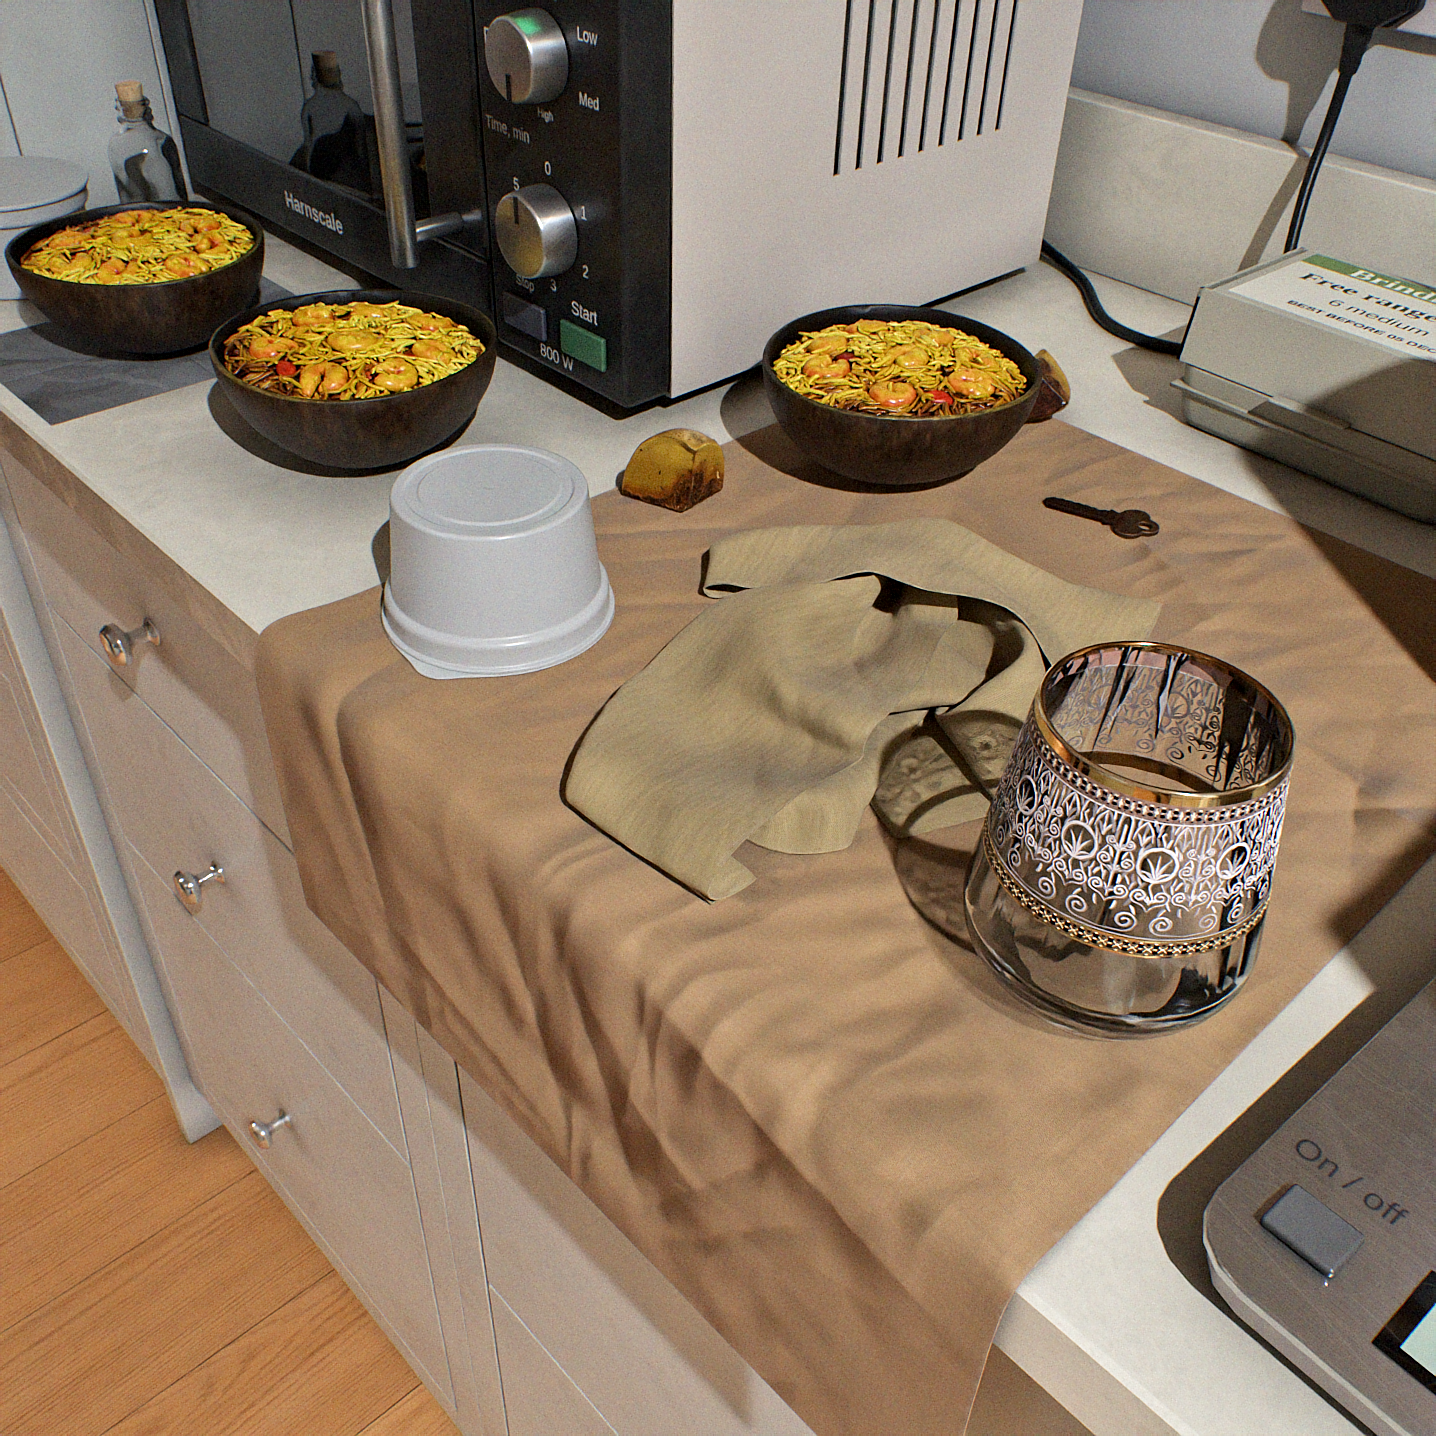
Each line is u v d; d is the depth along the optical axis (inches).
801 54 25.90
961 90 29.52
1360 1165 13.96
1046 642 20.91
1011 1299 13.78
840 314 27.39
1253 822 13.70
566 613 21.26
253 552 23.71
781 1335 17.75
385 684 20.76
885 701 19.56
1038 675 19.92
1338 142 30.58
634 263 25.47
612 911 17.23
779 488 25.99
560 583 20.93
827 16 25.90
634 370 26.75
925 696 19.92
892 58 27.65
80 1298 50.90
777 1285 17.18
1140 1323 13.36
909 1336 15.16
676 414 28.35
